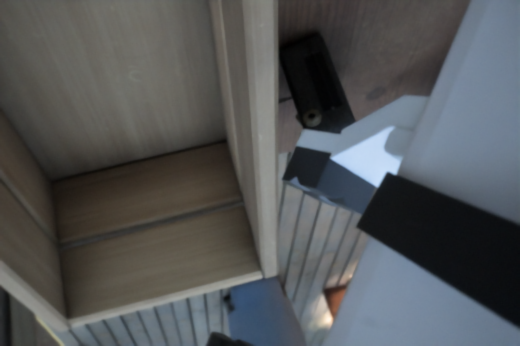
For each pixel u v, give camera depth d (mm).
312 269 3695
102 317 574
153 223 617
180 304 3623
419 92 738
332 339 116
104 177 634
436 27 637
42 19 451
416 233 106
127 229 613
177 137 628
